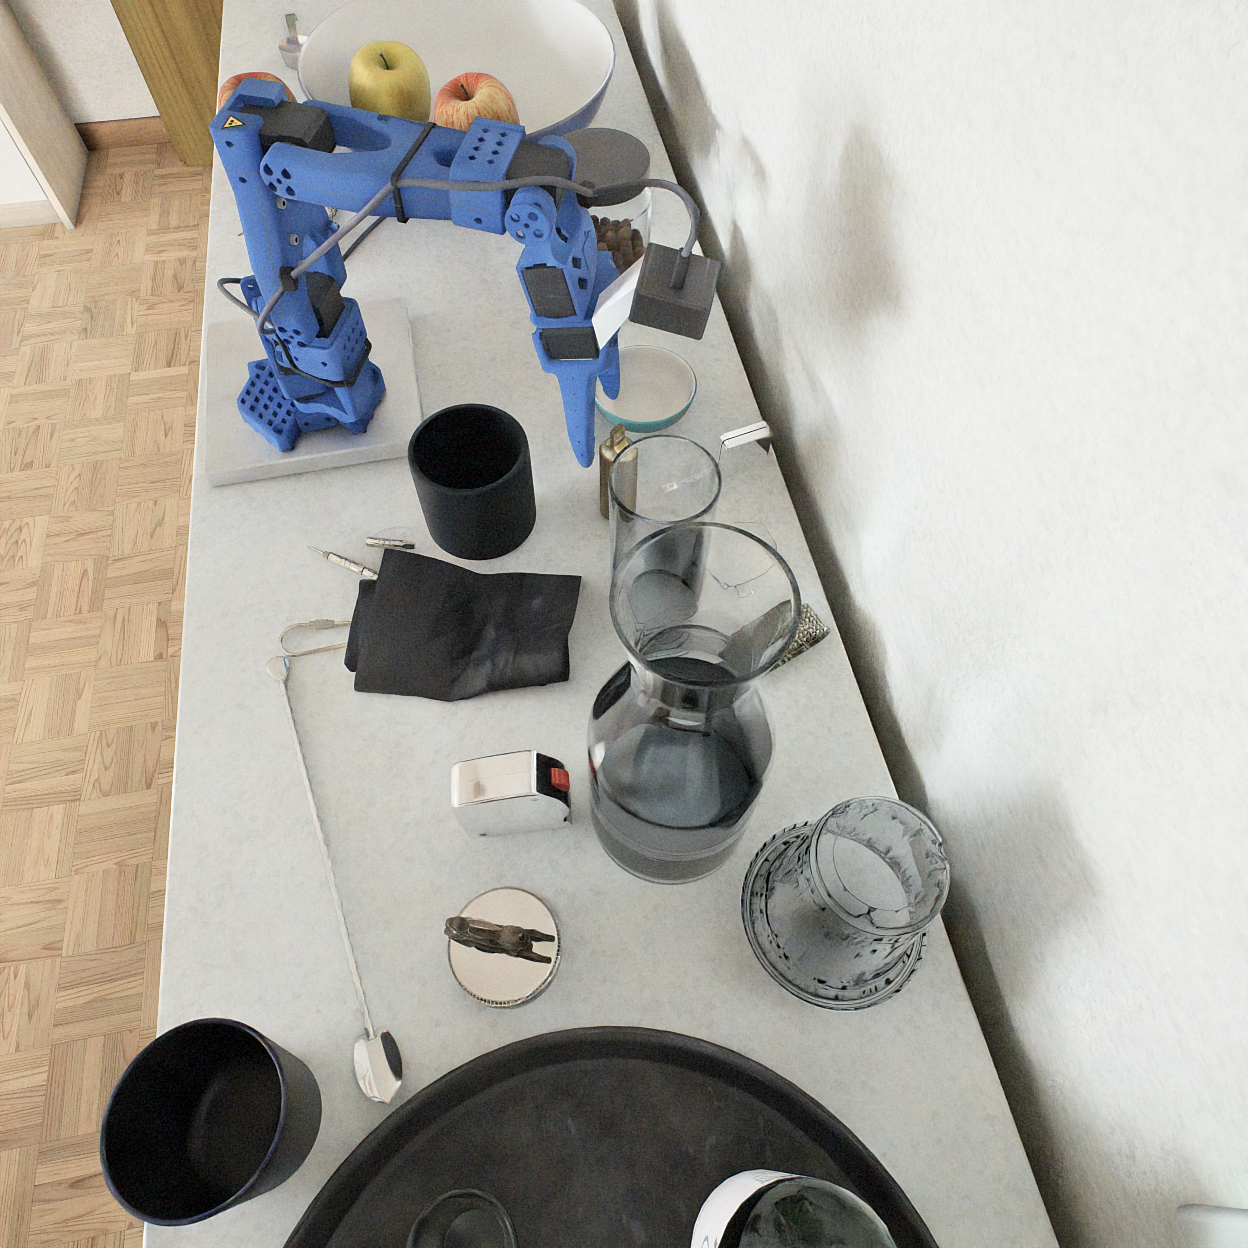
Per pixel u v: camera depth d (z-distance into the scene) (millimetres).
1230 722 310
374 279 805
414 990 505
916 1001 505
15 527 1700
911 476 523
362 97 807
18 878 1369
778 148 653
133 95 2220
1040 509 401
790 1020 499
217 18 1997
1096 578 370
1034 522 407
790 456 736
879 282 525
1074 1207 469
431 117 904
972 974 547
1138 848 370
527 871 539
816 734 586
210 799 560
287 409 680
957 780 526
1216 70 274
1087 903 413
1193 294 297
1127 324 329
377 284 802
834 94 545
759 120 683
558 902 530
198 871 537
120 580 1643
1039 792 439
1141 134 308
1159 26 293
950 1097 481
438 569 614
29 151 1977
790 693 601
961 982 510
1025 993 485
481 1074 467
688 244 458
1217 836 325
